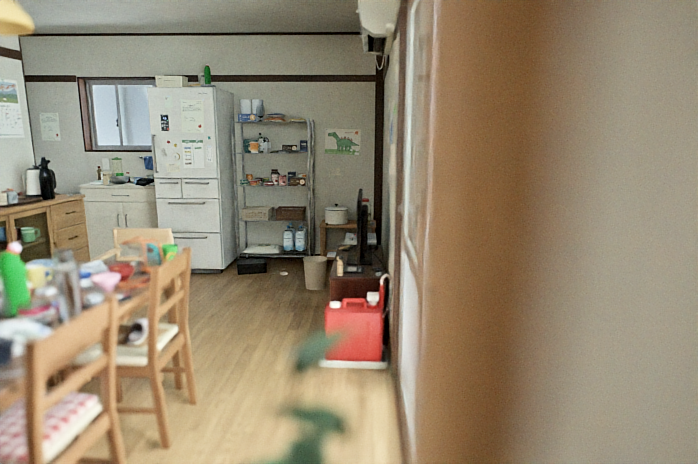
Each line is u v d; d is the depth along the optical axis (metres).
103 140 5.376
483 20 0.180
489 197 0.193
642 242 0.104
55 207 3.462
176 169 4.551
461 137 0.189
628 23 0.122
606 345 0.122
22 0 3.782
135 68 5.064
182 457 2.066
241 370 2.834
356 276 3.207
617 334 0.115
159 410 2.080
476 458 0.218
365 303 2.902
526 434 0.214
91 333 1.524
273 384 2.675
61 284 1.594
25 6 3.959
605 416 0.121
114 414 1.714
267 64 4.998
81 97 5.158
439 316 0.206
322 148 5.151
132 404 2.472
